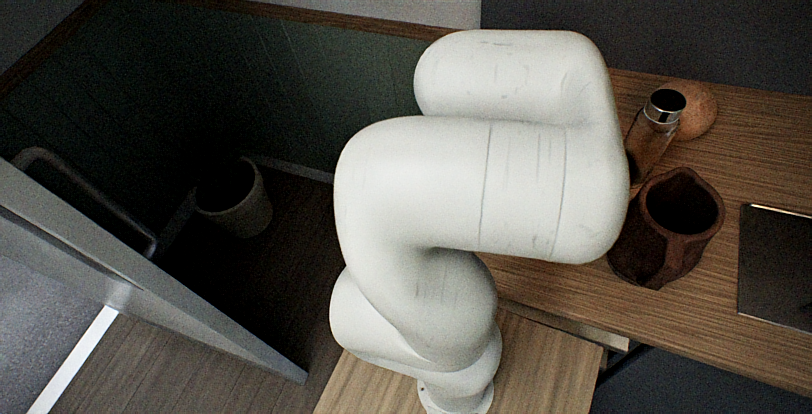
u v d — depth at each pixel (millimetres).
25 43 1317
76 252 710
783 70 865
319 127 1723
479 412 718
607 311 729
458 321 302
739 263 732
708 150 858
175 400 1670
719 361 671
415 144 262
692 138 844
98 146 1597
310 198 2066
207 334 1199
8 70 1292
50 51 1376
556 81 312
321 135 1767
